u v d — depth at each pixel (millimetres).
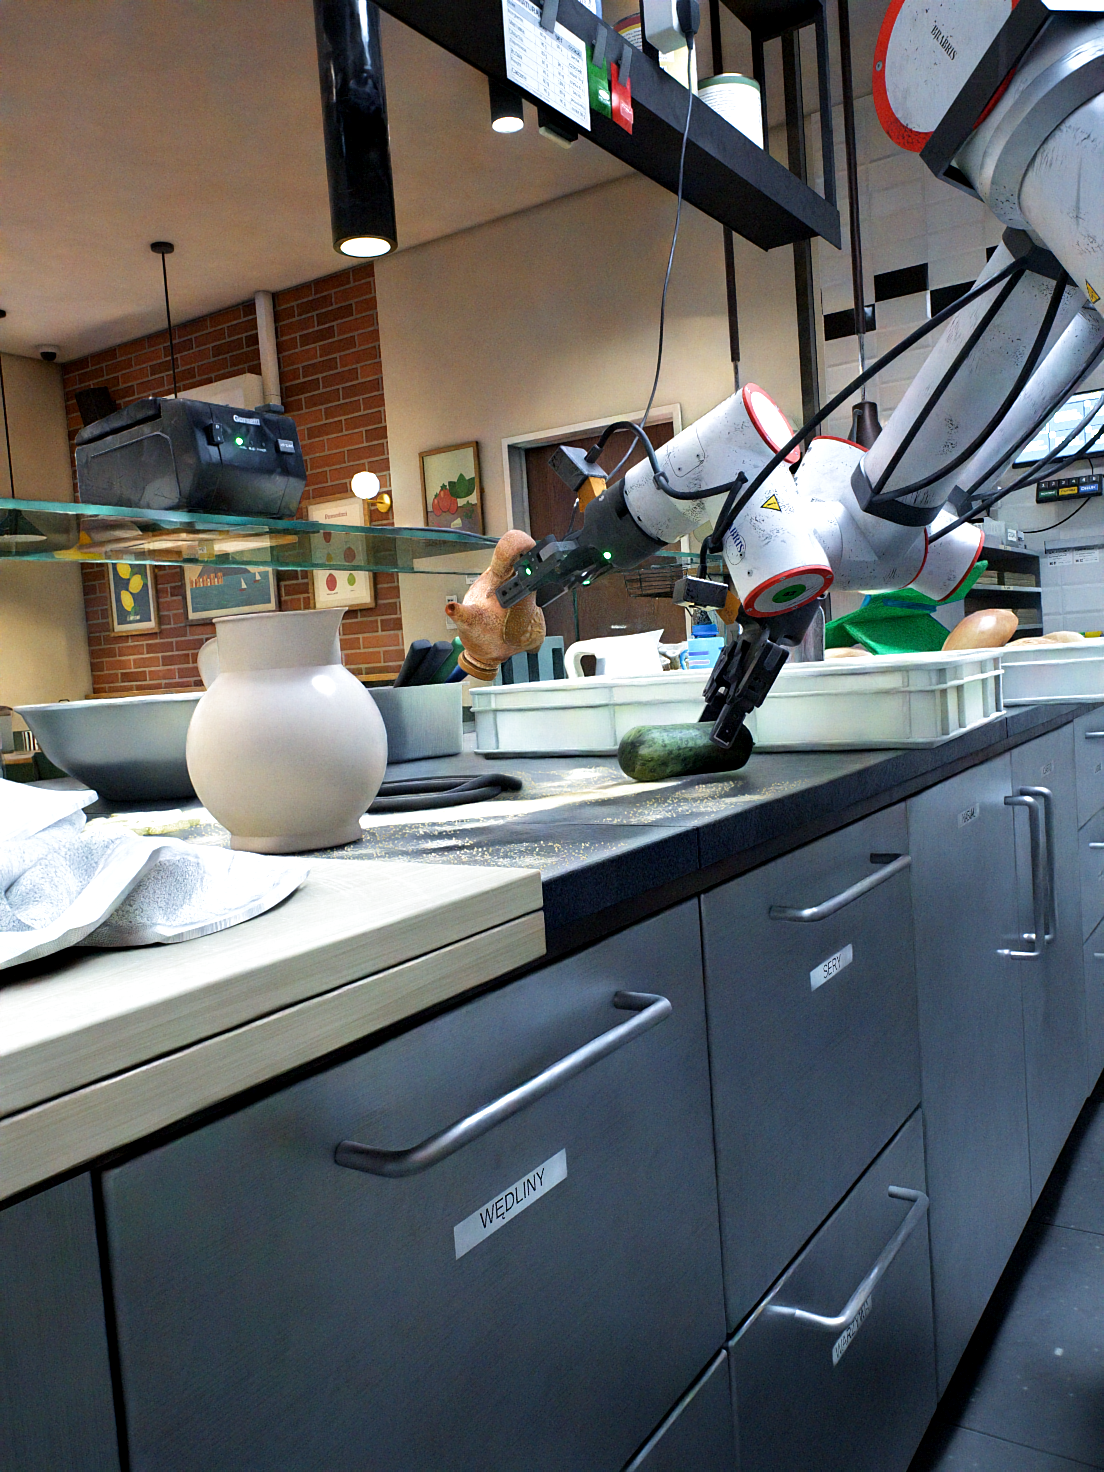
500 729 1500
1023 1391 1596
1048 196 648
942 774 1369
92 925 437
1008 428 1213
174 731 1214
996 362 876
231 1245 500
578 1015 733
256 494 1268
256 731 783
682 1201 842
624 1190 775
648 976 809
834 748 1288
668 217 4737
